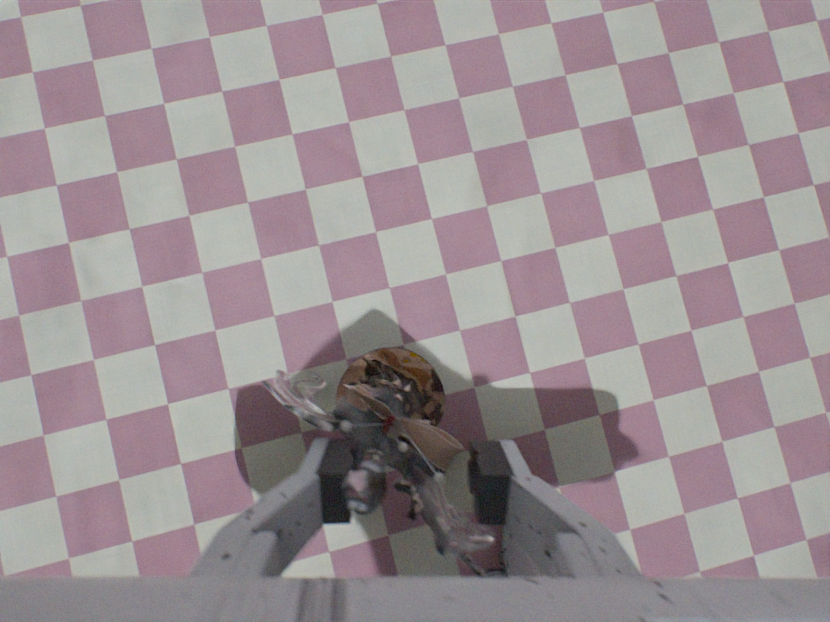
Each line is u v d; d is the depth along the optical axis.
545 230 0.169
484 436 0.163
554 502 0.072
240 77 0.166
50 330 0.157
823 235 0.174
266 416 0.159
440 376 0.163
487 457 0.088
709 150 0.174
